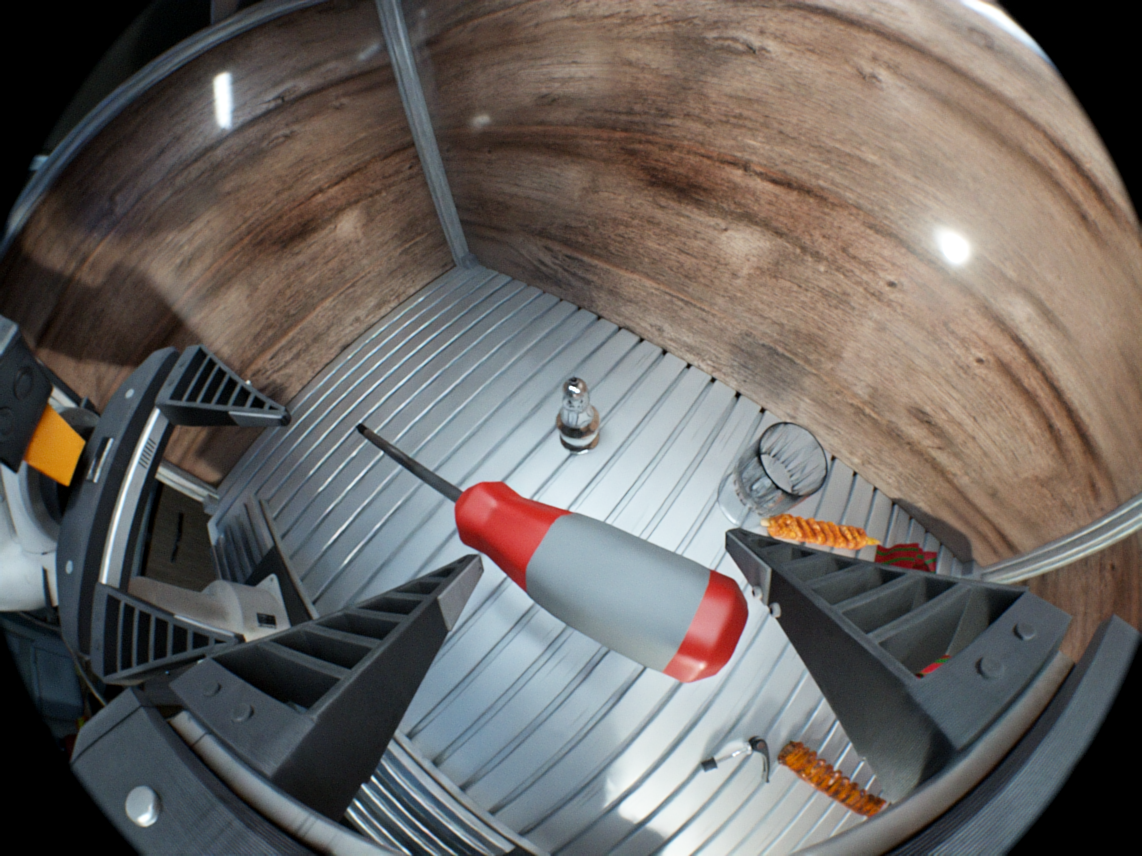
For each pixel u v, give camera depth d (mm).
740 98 166
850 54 75
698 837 165
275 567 303
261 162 237
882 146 117
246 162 217
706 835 164
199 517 675
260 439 468
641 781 219
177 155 118
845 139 136
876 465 329
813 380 335
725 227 281
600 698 270
